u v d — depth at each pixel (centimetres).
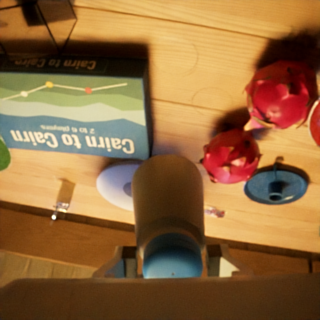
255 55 53.3
